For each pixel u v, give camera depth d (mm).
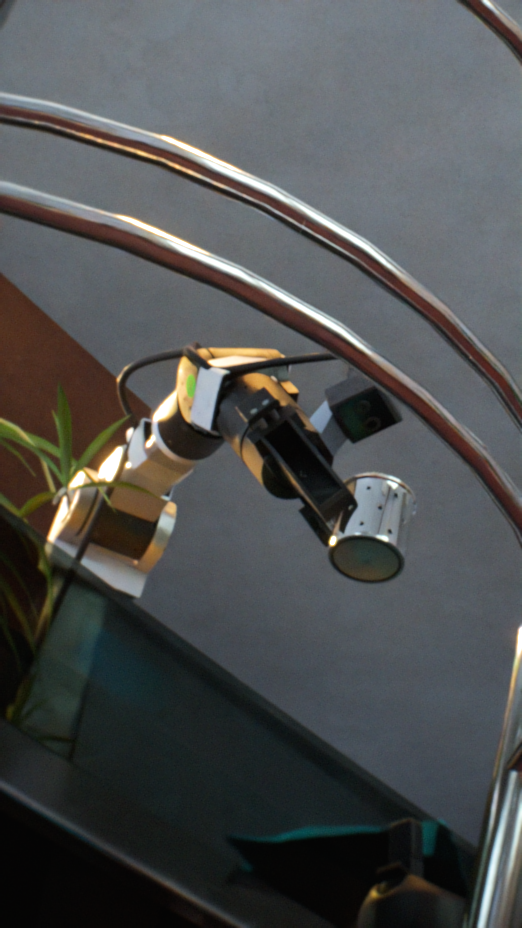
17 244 2995
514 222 2875
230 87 2703
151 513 1390
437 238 2915
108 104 2745
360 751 4233
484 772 4271
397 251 2944
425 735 4151
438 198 2847
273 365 1190
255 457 1134
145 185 2871
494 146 2756
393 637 3834
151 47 2654
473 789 4343
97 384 2422
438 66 2644
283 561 3644
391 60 2642
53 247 2995
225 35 2628
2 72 2710
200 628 3865
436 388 3198
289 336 3121
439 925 780
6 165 2858
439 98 2691
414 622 3782
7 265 3036
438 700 4023
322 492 1066
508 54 2618
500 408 3227
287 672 3978
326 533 1147
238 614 3810
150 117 2760
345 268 2983
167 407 1273
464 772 4278
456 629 3792
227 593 3751
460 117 2716
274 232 2931
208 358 1209
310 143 2778
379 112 2720
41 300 3097
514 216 2865
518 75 2646
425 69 2650
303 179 2837
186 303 3076
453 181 2817
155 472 1334
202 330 3126
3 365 2253
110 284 3054
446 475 3387
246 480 3445
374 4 2566
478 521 3491
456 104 2697
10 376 2257
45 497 923
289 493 1146
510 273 2964
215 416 1191
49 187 2889
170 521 1408
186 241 2961
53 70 2700
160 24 2620
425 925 780
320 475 1079
